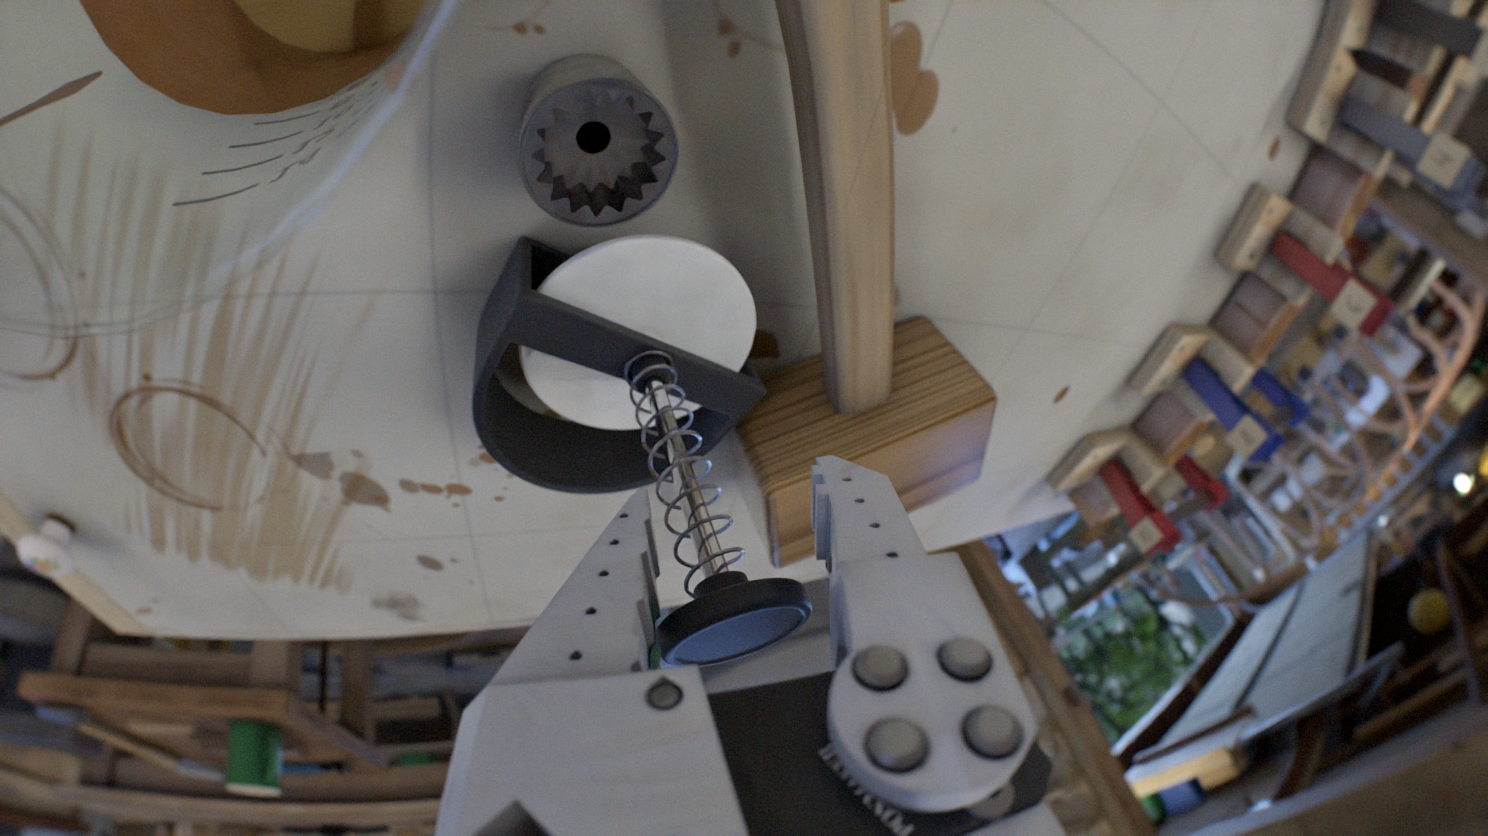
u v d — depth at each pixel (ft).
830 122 0.388
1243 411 1.108
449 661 4.777
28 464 0.356
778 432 0.692
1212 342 1.203
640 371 0.501
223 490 0.560
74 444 0.388
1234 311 1.201
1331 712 9.598
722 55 0.434
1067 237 0.775
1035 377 1.074
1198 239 0.921
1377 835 2.132
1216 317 1.265
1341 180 0.781
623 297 0.496
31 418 0.329
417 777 2.771
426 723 8.397
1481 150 1.714
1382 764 2.509
